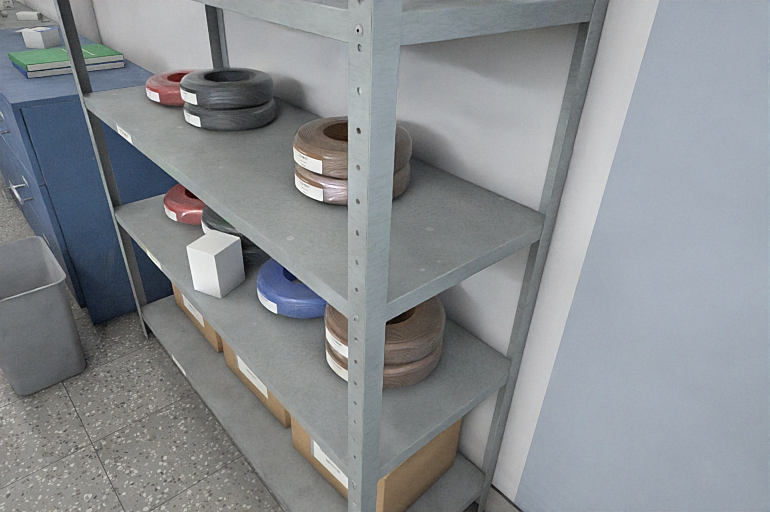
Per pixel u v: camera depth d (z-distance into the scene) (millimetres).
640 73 706
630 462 937
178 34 1794
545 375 1023
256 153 1077
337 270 724
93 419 1517
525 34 815
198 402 1585
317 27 527
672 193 727
